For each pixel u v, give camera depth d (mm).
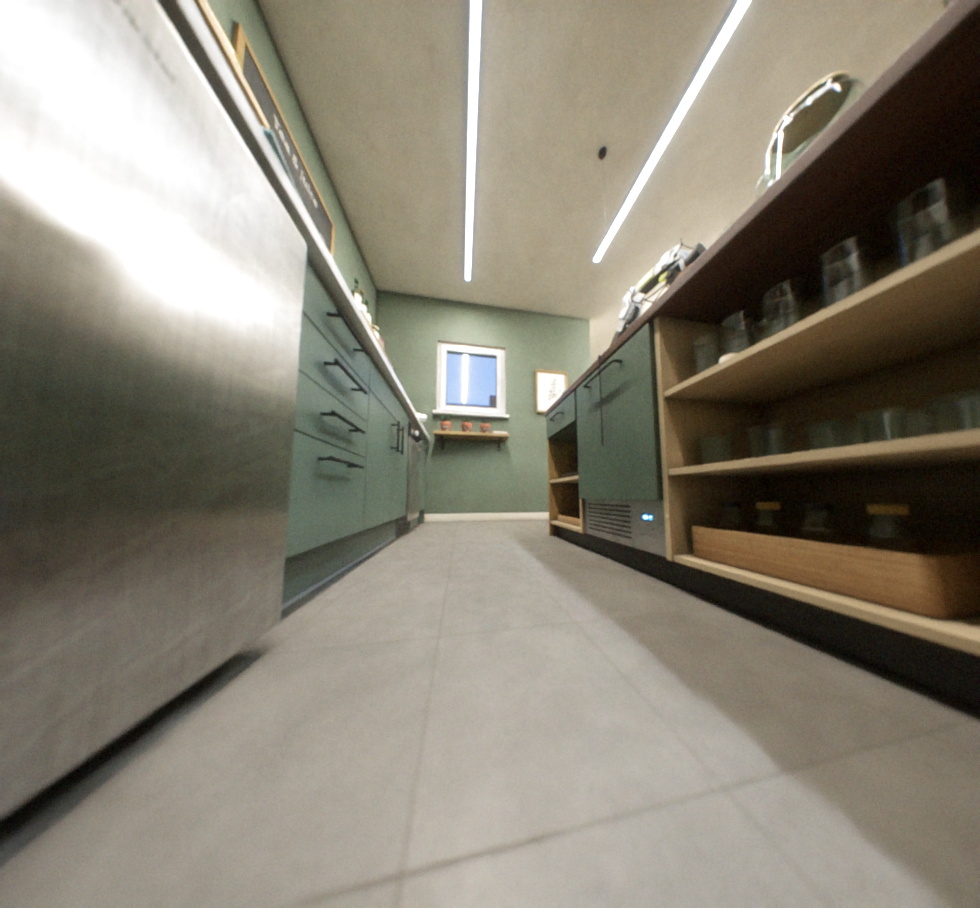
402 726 285
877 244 537
